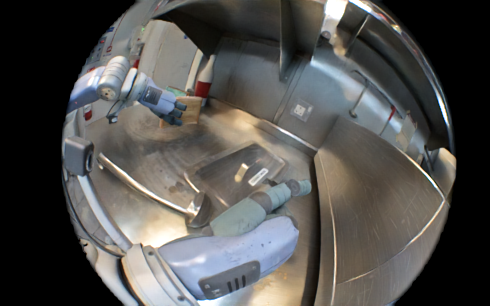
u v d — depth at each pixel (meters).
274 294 0.121
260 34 0.417
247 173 0.341
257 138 0.549
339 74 0.445
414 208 0.054
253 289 0.123
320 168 0.441
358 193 0.189
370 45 0.280
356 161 0.241
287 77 0.534
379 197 0.131
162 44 0.755
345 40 0.337
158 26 0.502
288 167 0.436
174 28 0.695
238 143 0.453
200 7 0.180
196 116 0.431
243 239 0.067
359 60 0.363
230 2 0.163
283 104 0.599
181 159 0.282
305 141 0.647
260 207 0.089
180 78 1.411
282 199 0.105
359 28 0.190
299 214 0.293
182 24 0.247
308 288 0.136
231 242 0.064
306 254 0.203
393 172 0.118
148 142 0.266
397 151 0.119
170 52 0.945
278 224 0.083
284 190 0.109
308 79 0.511
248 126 0.623
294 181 0.119
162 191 0.195
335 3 0.200
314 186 0.424
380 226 0.101
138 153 0.223
